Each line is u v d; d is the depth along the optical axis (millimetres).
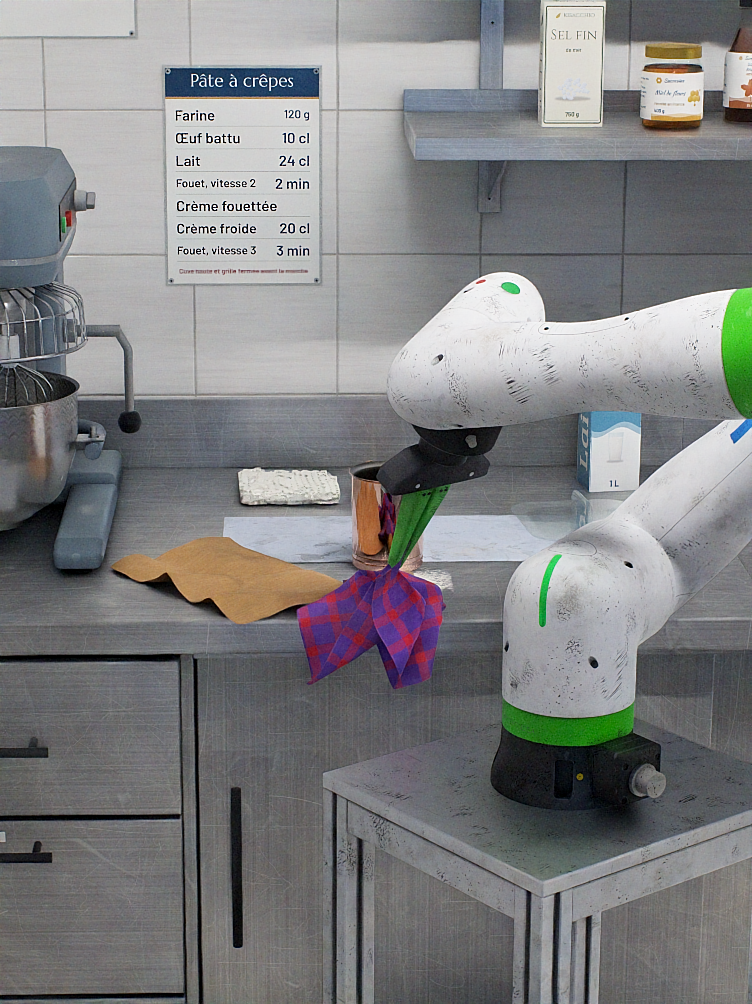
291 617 2751
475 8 3259
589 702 2389
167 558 2958
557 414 2366
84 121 3279
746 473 2449
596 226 3346
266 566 2915
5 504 2902
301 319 3365
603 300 3375
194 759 2802
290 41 3261
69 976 2846
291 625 2739
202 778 2814
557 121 3113
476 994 2904
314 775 2818
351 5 3251
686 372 2244
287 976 2887
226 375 3382
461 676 2792
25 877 2809
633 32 3276
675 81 3067
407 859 2410
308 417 3378
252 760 2810
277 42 3260
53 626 2728
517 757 2429
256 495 3192
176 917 2831
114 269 3335
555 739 2401
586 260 3359
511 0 3258
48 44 3249
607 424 3252
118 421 3178
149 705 2758
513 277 2528
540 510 3189
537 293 2531
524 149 3013
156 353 3370
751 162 3331
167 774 2782
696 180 3334
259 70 3268
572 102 3107
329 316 3366
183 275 3340
